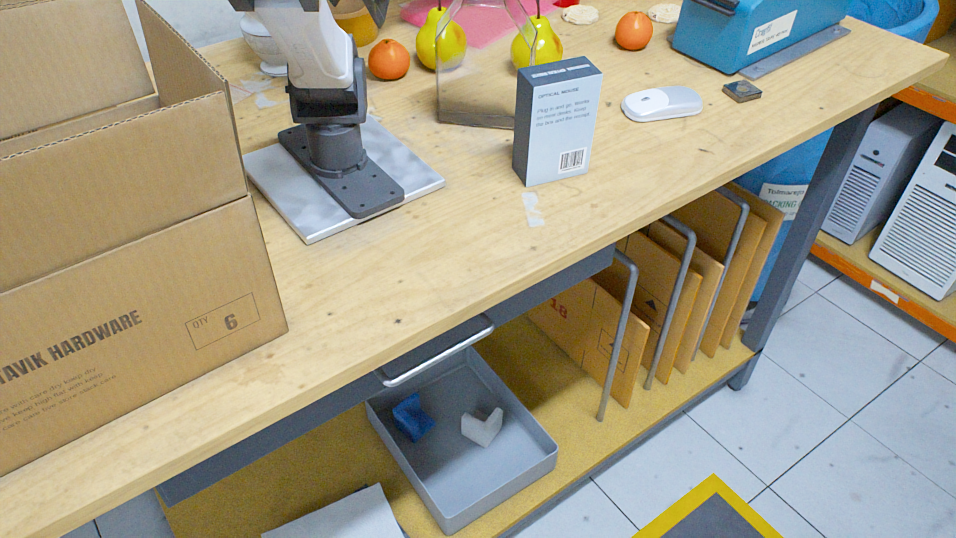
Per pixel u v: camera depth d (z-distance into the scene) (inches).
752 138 37.08
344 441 56.49
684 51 43.12
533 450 55.98
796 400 67.63
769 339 73.00
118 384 23.48
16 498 22.26
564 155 33.43
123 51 25.15
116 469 22.98
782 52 43.27
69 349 21.57
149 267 21.66
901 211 70.83
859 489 61.14
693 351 59.54
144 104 26.55
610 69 42.16
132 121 18.40
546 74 30.95
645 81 41.19
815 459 63.13
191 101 19.09
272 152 34.86
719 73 41.90
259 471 54.56
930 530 58.71
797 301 76.90
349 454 55.66
